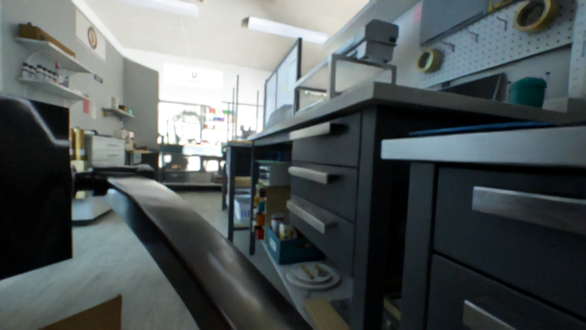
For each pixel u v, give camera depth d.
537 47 0.811
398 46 1.460
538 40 0.809
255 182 1.864
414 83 1.336
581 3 0.704
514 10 0.876
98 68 3.760
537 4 0.794
